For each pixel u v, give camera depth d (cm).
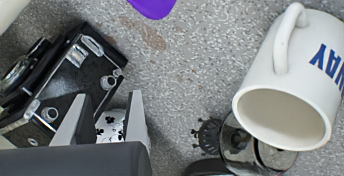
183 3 60.8
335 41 51.8
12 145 73.3
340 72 50.9
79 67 67.1
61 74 65.7
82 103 26.9
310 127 53.8
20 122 63.2
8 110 66.8
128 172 15.3
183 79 69.6
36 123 62.5
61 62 66.0
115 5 65.6
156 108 76.3
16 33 78.2
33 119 62.4
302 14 50.8
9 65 84.8
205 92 69.6
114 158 15.8
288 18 48.8
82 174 15.4
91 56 68.3
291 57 50.3
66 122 25.5
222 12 59.3
